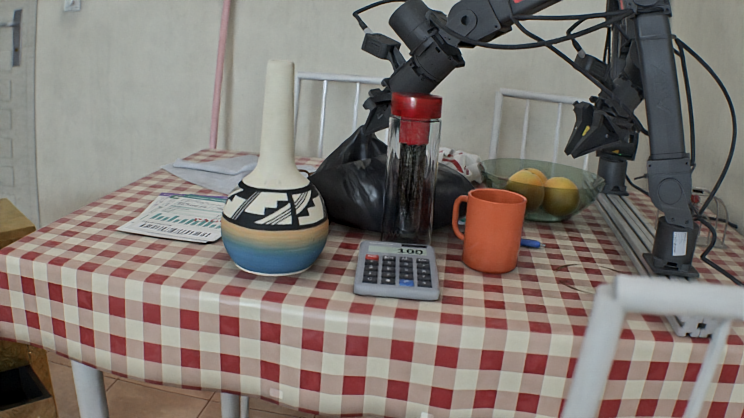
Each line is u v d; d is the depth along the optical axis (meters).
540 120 1.825
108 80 1.992
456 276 0.815
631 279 0.342
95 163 2.076
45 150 2.097
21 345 1.342
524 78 1.801
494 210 0.806
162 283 0.726
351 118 1.908
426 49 0.887
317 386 0.710
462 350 0.680
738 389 0.642
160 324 0.728
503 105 1.831
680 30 1.585
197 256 0.818
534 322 0.690
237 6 1.870
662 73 0.731
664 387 0.660
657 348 0.651
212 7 1.881
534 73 1.793
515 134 1.847
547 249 0.943
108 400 1.721
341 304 0.710
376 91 0.956
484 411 0.697
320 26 1.851
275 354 0.717
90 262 0.761
